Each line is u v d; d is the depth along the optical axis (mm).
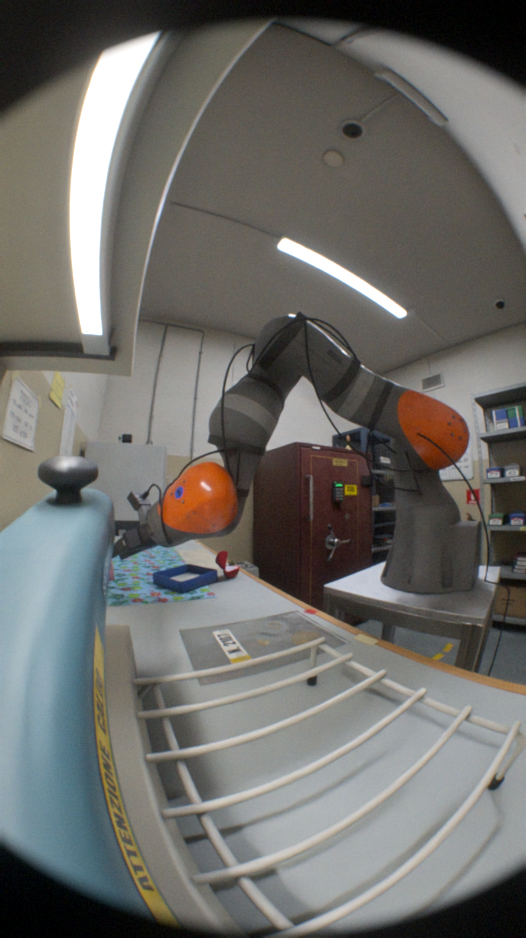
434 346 2300
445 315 1768
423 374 2580
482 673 997
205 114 314
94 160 52
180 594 515
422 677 220
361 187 769
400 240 1106
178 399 2037
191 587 542
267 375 590
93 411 1387
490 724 79
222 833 53
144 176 94
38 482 583
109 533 168
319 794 91
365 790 88
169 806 62
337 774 109
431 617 402
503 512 1813
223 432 455
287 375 584
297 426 2636
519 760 57
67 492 156
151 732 141
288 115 359
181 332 2060
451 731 85
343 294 1738
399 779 62
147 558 811
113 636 202
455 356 2208
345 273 1430
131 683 141
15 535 89
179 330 2050
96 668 61
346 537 1951
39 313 215
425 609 410
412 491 562
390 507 2668
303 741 151
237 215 1009
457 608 382
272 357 536
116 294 234
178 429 2028
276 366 556
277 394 552
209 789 92
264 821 66
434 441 503
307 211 986
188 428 2072
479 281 1246
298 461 1766
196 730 156
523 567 1356
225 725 168
